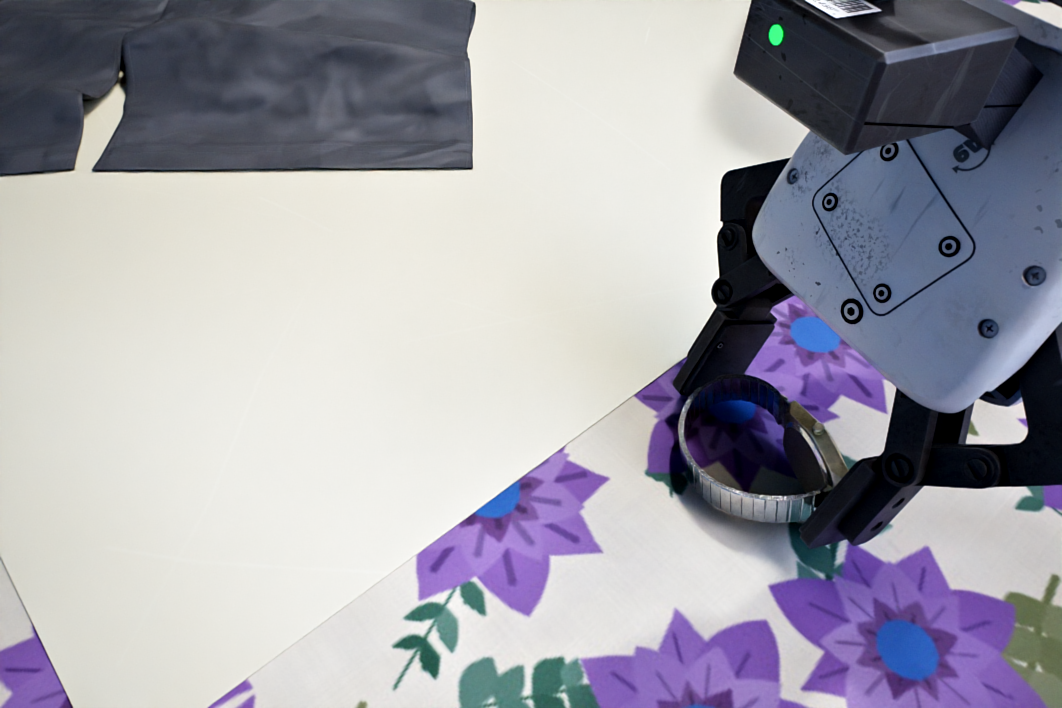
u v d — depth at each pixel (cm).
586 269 39.0
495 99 48.8
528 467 31.4
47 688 25.5
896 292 23.8
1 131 44.7
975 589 28.6
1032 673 26.7
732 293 30.1
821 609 27.9
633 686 26.0
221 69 46.9
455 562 28.7
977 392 22.6
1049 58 20.2
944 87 17.1
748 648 27.0
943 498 31.1
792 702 25.8
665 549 29.3
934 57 16.2
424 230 40.6
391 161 44.0
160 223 40.4
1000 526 30.3
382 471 31.1
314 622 27.1
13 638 26.5
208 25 47.4
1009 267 21.3
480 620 27.4
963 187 22.0
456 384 34.0
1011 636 27.5
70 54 49.6
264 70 46.6
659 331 36.4
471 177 43.6
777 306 37.8
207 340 35.3
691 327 36.6
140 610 27.2
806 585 28.5
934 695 26.1
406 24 53.6
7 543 28.7
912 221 23.2
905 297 23.6
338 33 52.4
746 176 30.4
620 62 52.1
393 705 25.5
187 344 35.1
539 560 28.9
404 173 43.7
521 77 50.6
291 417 32.7
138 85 47.5
